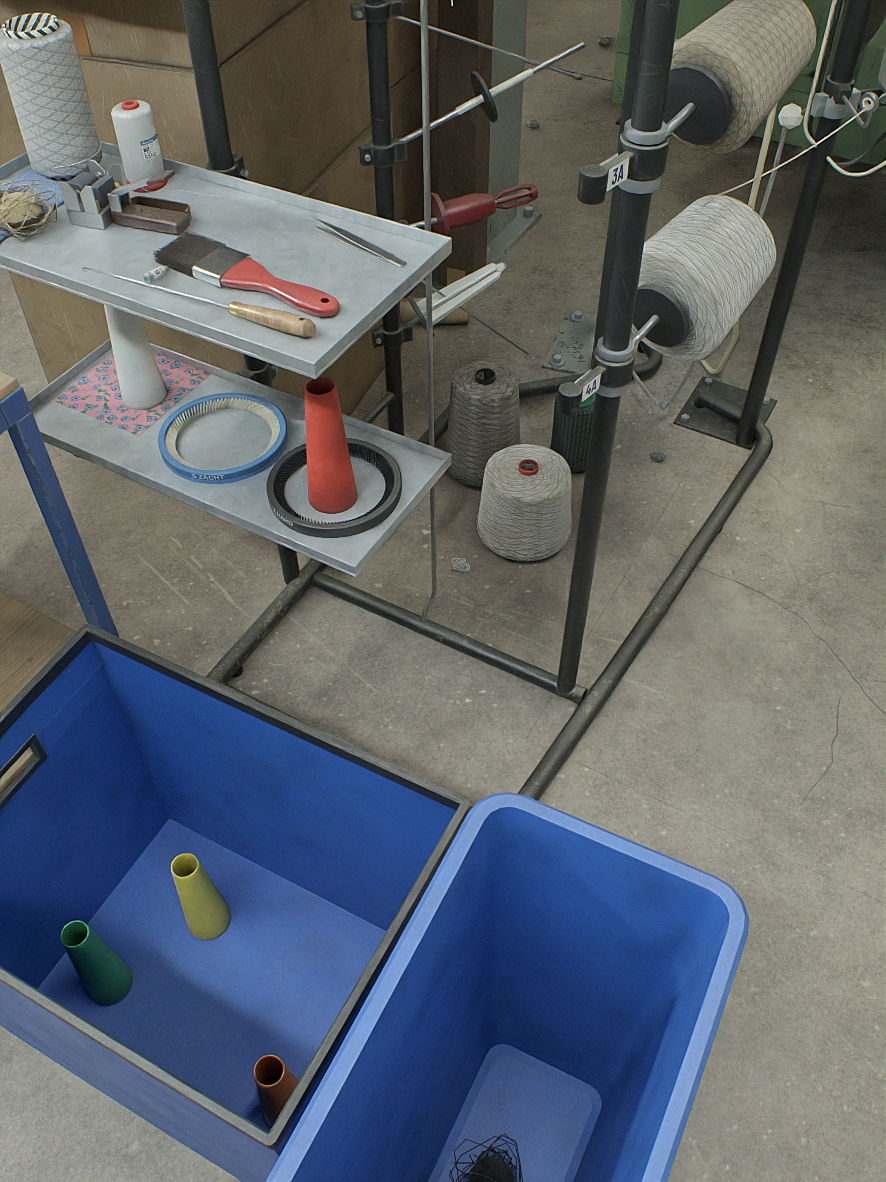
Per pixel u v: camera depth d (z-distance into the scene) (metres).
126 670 1.190
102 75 1.387
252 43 1.408
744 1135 1.215
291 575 1.761
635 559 1.859
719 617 1.767
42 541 1.892
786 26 0.986
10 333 2.346
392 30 1.944
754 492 1.978
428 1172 1.161
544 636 1.739
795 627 1.751
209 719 1.171
